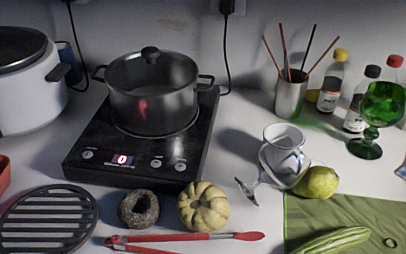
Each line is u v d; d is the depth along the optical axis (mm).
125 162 714
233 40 955
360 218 681
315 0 854
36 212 668
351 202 711
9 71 765
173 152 738
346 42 905
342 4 849
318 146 842
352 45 908
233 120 918
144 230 659
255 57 976
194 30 956
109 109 853
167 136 778
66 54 984
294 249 603
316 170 680
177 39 982
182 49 999
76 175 718
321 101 914
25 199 698
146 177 691
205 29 949
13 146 835
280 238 648
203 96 899
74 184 745
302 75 903
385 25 862
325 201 713
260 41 944
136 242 631
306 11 874
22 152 819
